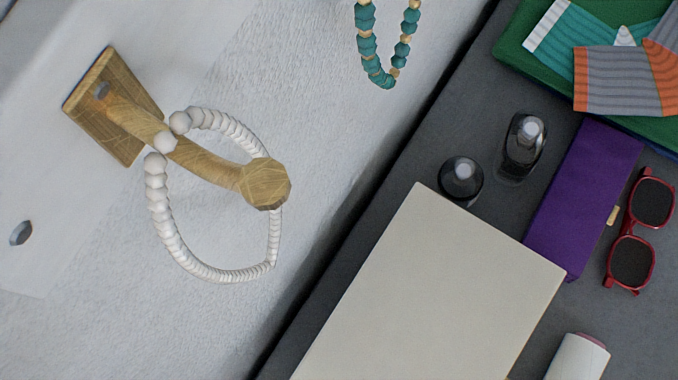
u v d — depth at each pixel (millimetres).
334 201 756
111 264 350
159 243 390
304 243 738
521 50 868
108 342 403
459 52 956
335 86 525
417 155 893
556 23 861
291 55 411
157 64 247
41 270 254
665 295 841
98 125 228
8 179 208
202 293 513
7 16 196
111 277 359
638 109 837
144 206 347
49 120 210
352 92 577
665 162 876
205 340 595
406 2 573
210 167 219
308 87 471
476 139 894
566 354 794
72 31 197
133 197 331
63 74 204
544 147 887
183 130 222
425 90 882
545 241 820
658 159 877
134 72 237
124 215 333
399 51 434
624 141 841
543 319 842
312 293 862
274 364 845
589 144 842
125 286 381
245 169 192
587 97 839
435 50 796
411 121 916
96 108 222
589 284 848
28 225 228
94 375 412
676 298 840
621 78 840
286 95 441
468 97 906
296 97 460
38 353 333
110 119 230
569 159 839
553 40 857
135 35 226
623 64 842
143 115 228
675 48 841
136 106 230
